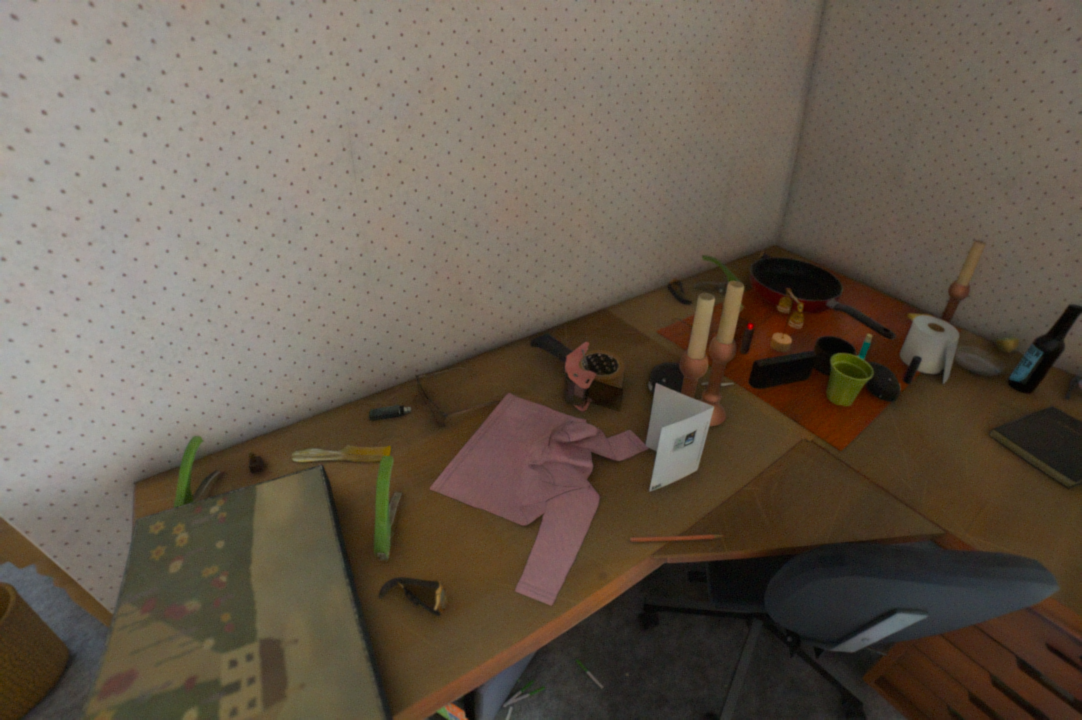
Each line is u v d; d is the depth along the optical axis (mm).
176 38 598
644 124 1163
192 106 645
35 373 666
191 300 762
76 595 928
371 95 792
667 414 867
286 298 863
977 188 1171
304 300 885
